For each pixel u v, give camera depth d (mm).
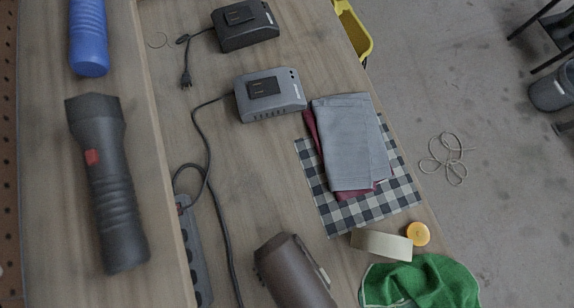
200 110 599
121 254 219
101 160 241
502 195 1485
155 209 268
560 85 1476
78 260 251
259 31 616
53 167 278
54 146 285
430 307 471
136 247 228
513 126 1620
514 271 1364
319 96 619
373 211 541
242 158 568
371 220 535
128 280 247
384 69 1718
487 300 1318
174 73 627
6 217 226
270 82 554
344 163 552
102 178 236
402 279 476
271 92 546
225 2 697
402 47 1776
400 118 1613
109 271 216
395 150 583
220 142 577
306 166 566
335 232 526
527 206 1470
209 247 511
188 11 685
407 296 492
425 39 1803
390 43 1783
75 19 290
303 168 564
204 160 564
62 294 242
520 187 1502
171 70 629
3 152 241
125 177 251
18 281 218
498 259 1380
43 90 305
